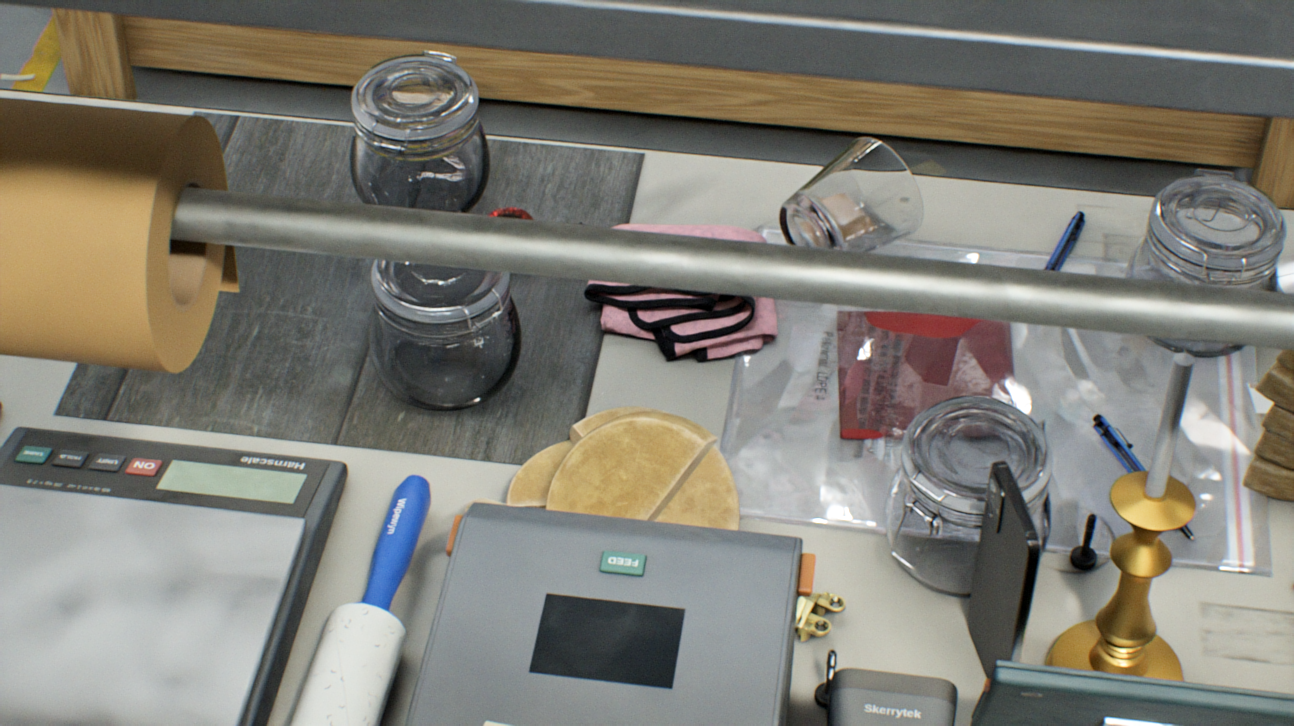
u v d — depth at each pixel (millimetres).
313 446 1608
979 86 726
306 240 1066
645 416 1465
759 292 1048
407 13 738
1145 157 3188
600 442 1472
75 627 1424
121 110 1081
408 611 1499
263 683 1410
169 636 1419
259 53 3285
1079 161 3271
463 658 1262
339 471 1563
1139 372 1665
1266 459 1563
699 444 1450
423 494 1528
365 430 1618
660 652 1265
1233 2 695
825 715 1440
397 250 1062
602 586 1300
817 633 1466
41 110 1072
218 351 1676
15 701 1382
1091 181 3238
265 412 1631
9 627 1424
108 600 1440
